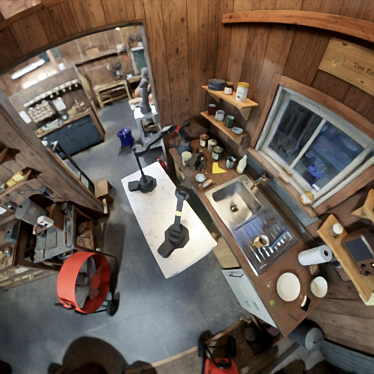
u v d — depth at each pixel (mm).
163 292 1422
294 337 853
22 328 904
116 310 1262
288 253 833
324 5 220
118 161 2814
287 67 551
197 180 1251
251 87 851
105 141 3337
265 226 982
